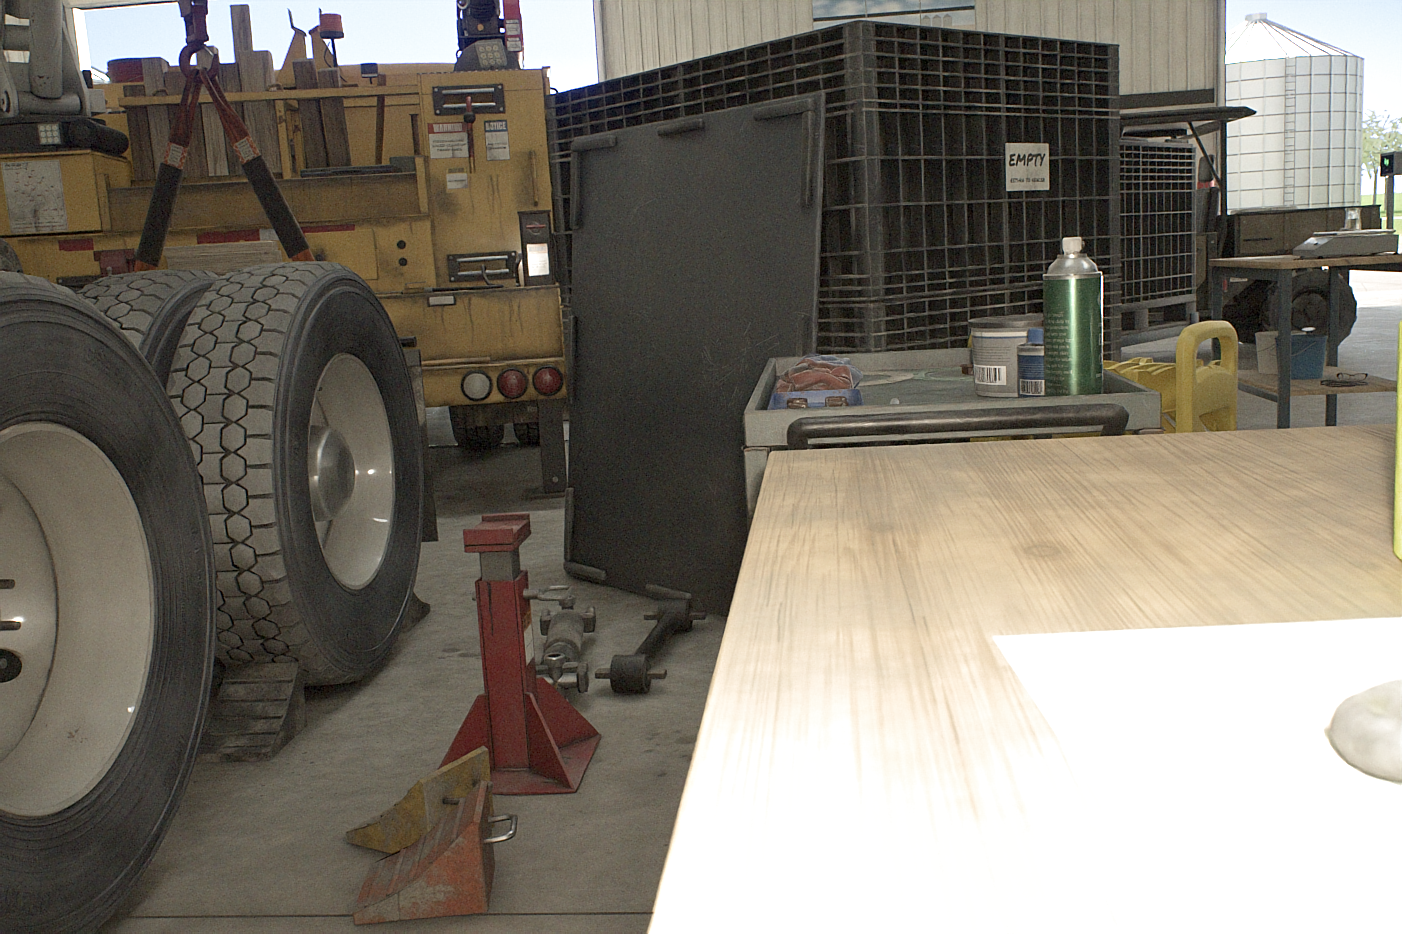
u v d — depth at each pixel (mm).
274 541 2768
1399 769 284
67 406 2018
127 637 2246
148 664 2242
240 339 2839
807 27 17106
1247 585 468
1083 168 3921
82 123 5429
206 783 2666
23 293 1904
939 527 593
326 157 6122
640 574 3949
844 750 337
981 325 1717
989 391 1730
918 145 3405
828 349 3462
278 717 2847
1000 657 404
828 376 1730
